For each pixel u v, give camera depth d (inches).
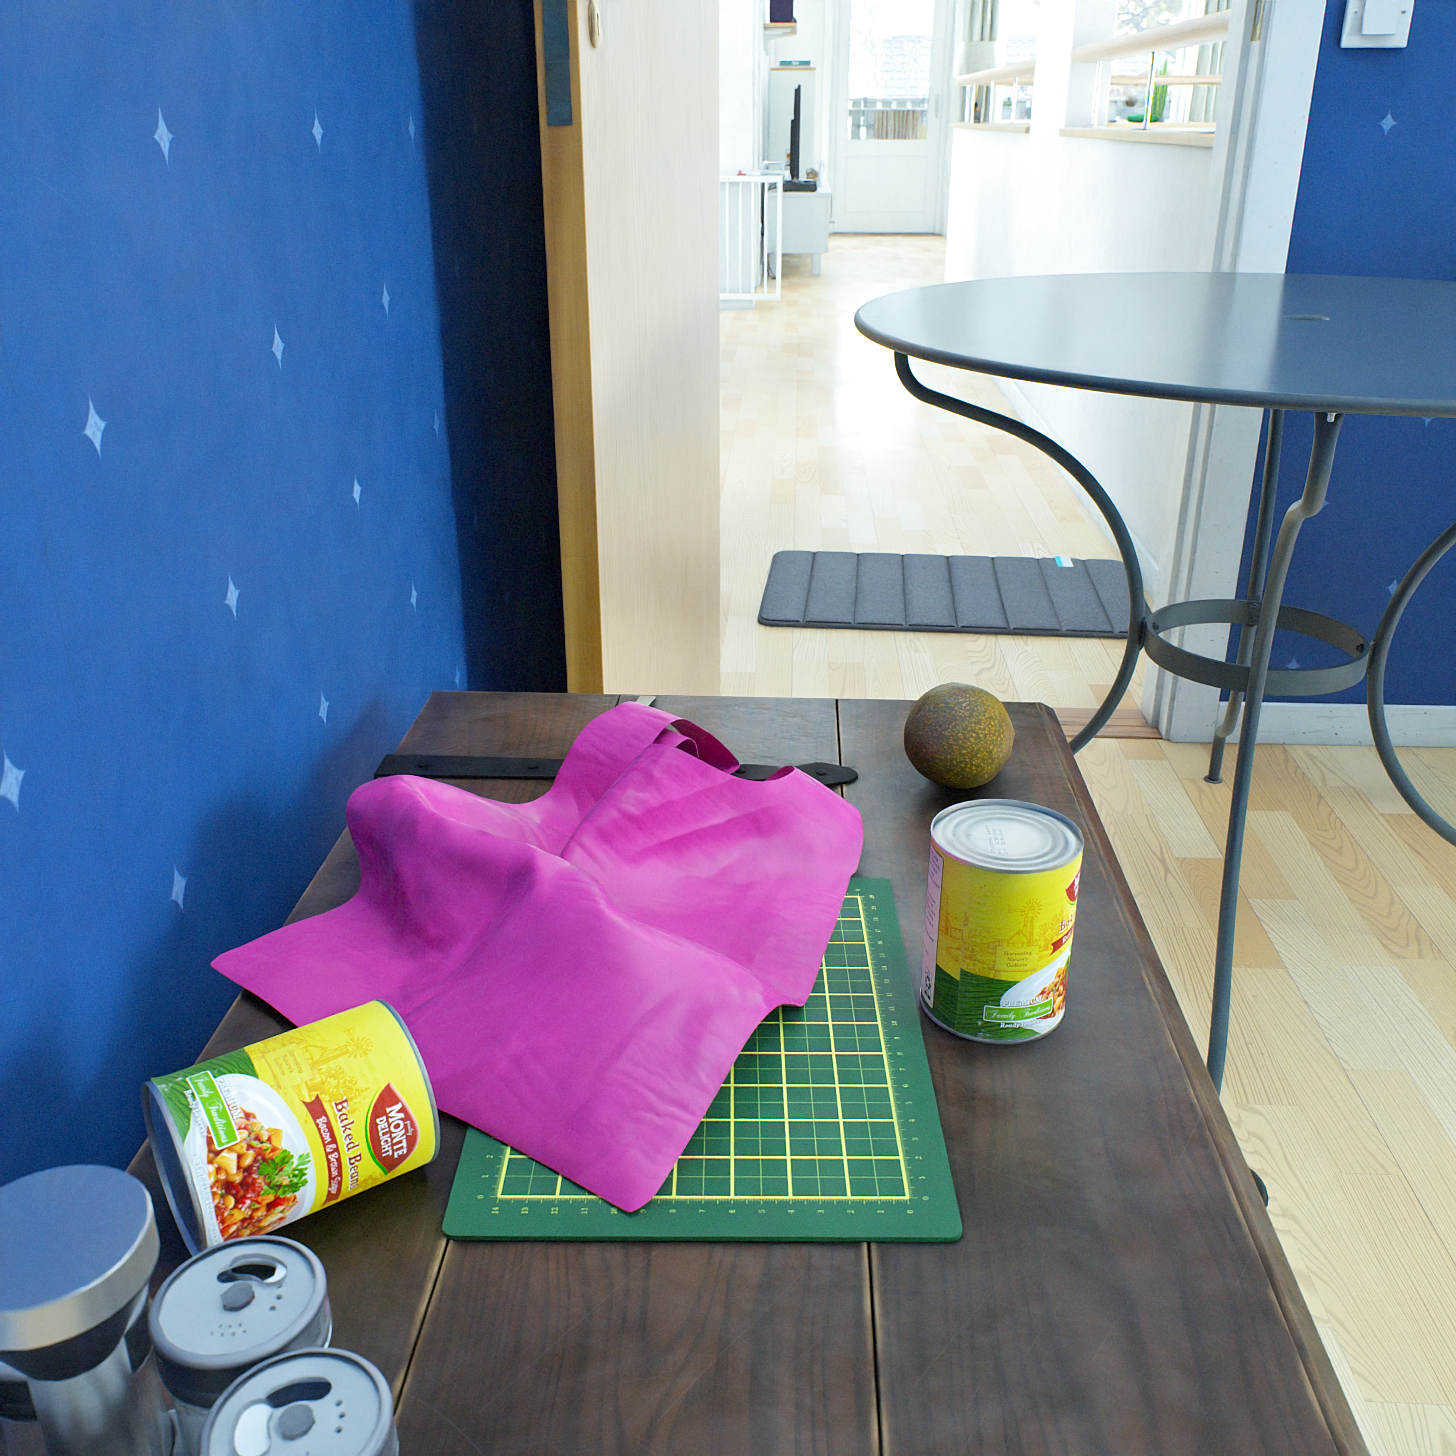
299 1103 22.22
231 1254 17.76
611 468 55.98
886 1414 19.91
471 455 59.14
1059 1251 22.76
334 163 41.05
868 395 200.23
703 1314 21.60
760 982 27.08
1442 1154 53.82
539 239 73.63
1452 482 82.18
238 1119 21.75
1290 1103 56.61
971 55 424.44
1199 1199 23.85
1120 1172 24.46
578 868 29.43
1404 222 76.65
